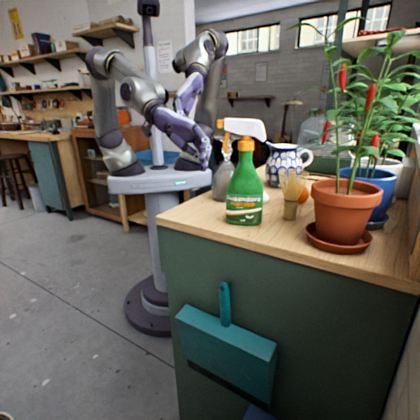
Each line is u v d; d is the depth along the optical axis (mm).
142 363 1285
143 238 2493
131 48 2490
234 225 621
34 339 1431
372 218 571
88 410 1092
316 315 530
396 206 708
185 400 907
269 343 596
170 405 1102
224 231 593
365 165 658
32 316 1589
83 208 3252
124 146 1248
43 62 3244
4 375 1244
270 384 620
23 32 3261
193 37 2236
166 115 670
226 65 5430
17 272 2018
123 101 731
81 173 2795
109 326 1506
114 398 1134
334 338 525
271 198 787
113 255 2222
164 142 2640
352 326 497
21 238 2541
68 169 2809
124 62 803
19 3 3127
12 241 2488
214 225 623
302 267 513
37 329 1495
